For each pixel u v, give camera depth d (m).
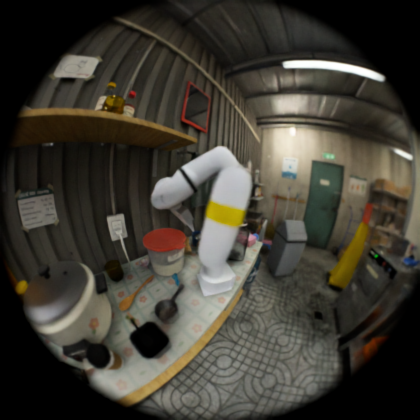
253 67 0.550
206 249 0.244
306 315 0.597
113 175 0.369
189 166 0.307
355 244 0.644
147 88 0.328
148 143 0.412
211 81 0.647
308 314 0.598
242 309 0.846
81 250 0.272
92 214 0.315
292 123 1.452
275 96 1.082
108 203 0.373
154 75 0.309
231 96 0.975
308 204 1.971
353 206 1.252
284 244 1.210
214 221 0.224
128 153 0.416
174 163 0.642
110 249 0.407
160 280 0.404
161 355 0.109
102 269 0.346
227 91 0.880
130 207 0.476
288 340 0.412
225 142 1.062
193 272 0.488
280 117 1.552
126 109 0.232
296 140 1.843
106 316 0.131
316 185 1.802
